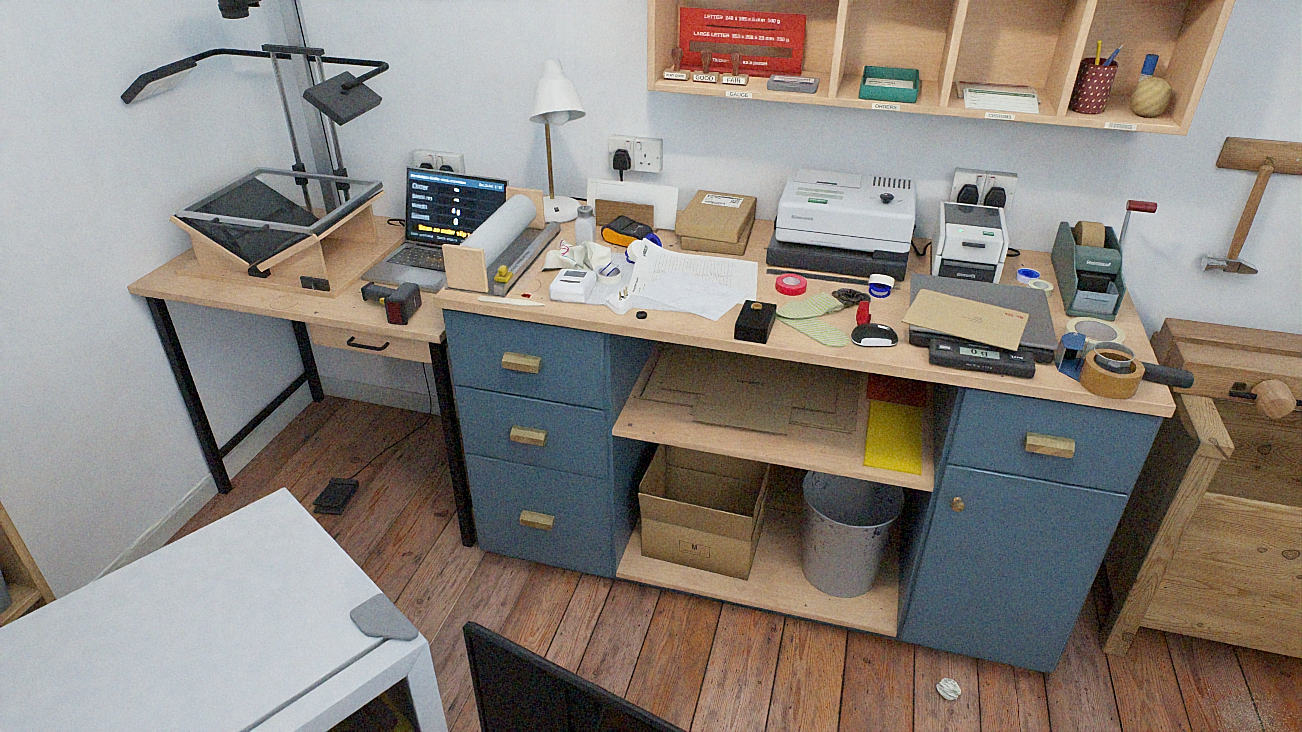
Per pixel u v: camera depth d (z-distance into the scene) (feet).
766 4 6.565
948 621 6.740
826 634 7.342
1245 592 6.530
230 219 7.120
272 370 9.428
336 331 7.120
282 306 7.084
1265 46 5.873
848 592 7.294
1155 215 6.663
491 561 8.025
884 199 6.417
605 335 6.200
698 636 7.317
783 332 5.908
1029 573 6.262
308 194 8.207
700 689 6.906
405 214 7.928
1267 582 6.429
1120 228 6.787
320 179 7.966
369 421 9.823
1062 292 6.305
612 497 7.085
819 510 7.678
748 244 7.083
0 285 6.276
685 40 6.686
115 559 7.692
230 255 7.305
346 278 7.379
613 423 6.693
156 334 7.765
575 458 6.873
